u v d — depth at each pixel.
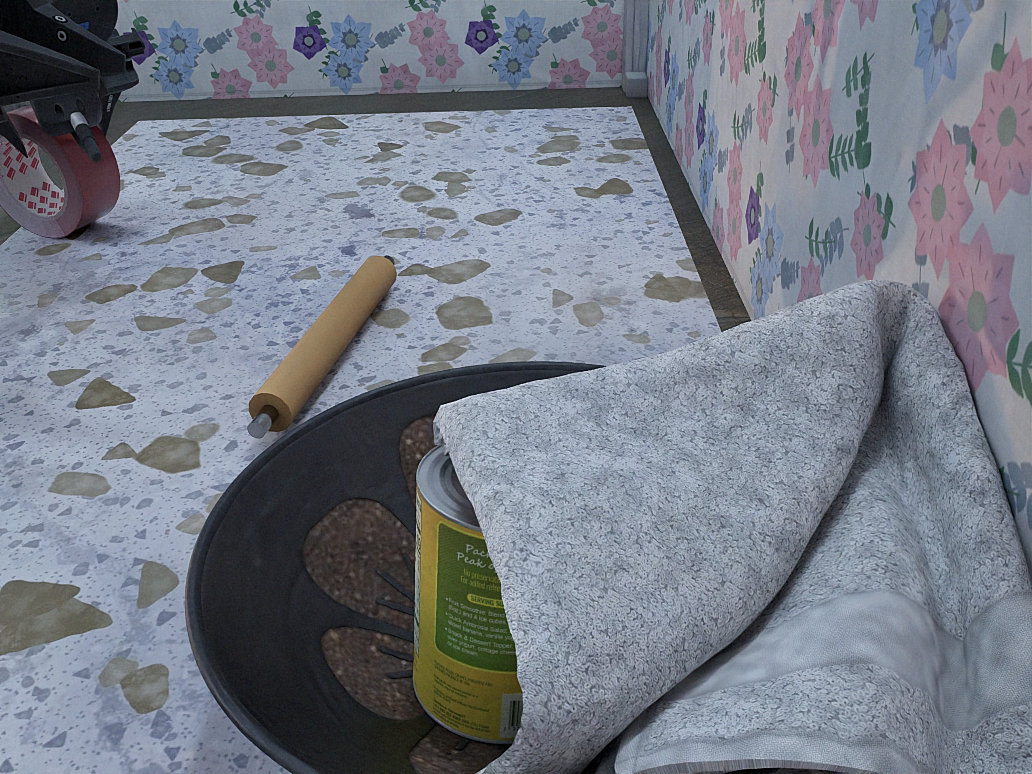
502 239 0.896
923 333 0.399
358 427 0.487
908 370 0.400
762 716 0.301
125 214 0.979
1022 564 0.336
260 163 1.103
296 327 0.759
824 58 0.557
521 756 0.297
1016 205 0.347
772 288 0.685
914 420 0.397
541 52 1.321
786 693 0.307
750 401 0.395
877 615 0.326
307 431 0.471
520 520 0.331
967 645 0.346
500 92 1.337
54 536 0.550
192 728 0.434
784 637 0.338
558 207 0.961
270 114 1.277
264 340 0.742
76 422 0.651
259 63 1.328
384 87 1.345
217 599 0.383
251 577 0.408
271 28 1.304
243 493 0.433
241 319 0.773
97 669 0.465
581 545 0.329
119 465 0.608
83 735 0.432
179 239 0.919
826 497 0.374
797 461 0.379
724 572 0.345
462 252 0.873
